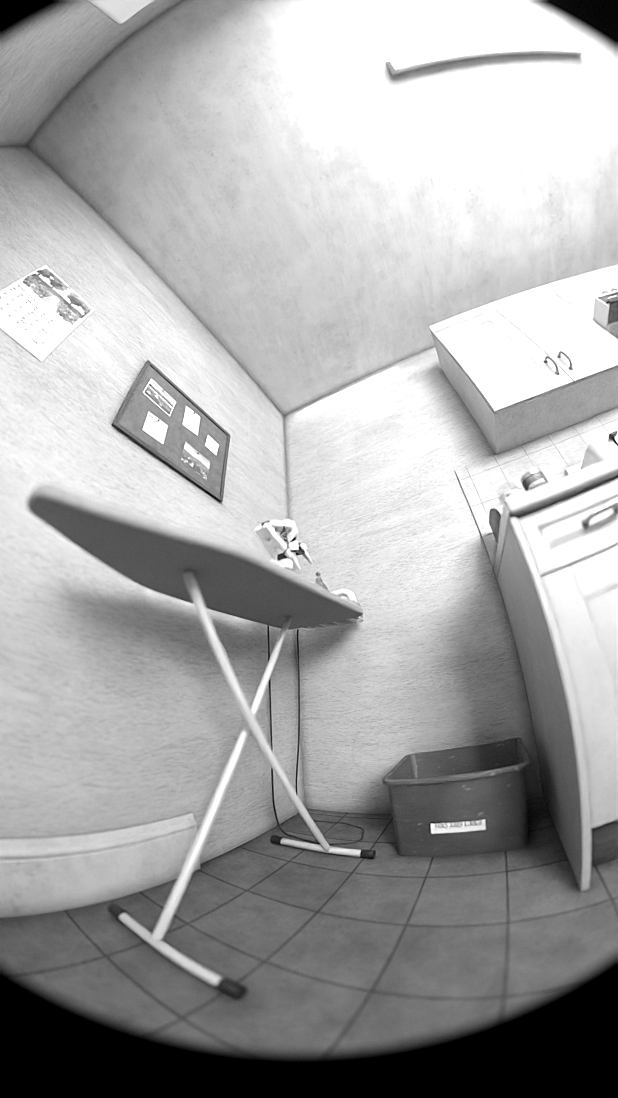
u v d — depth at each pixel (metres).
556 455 1.087
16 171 0.472
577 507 0.528
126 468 0.870
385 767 0.893
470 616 1.032
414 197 1.030
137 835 0.403
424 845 0.474
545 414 1.043
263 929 0.236
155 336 1.179
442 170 0.881
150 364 1.083
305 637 1.359
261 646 1.152
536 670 0.609
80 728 0.466
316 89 0.576
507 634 0.923
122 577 0.739
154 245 1.172
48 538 0.581
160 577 0.652
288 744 1.032
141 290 1.159
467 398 1.375
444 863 0.398
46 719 0.412
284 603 0.861
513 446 1.214
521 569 0.606
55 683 0.468
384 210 1.106
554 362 0.923
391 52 0.371
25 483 0.559
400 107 0.626
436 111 0.612
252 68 0.465
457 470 1.339
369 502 1.534
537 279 1.308
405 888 0.336
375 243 1.266
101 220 0.961
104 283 0.940
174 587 0.711
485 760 0.702
